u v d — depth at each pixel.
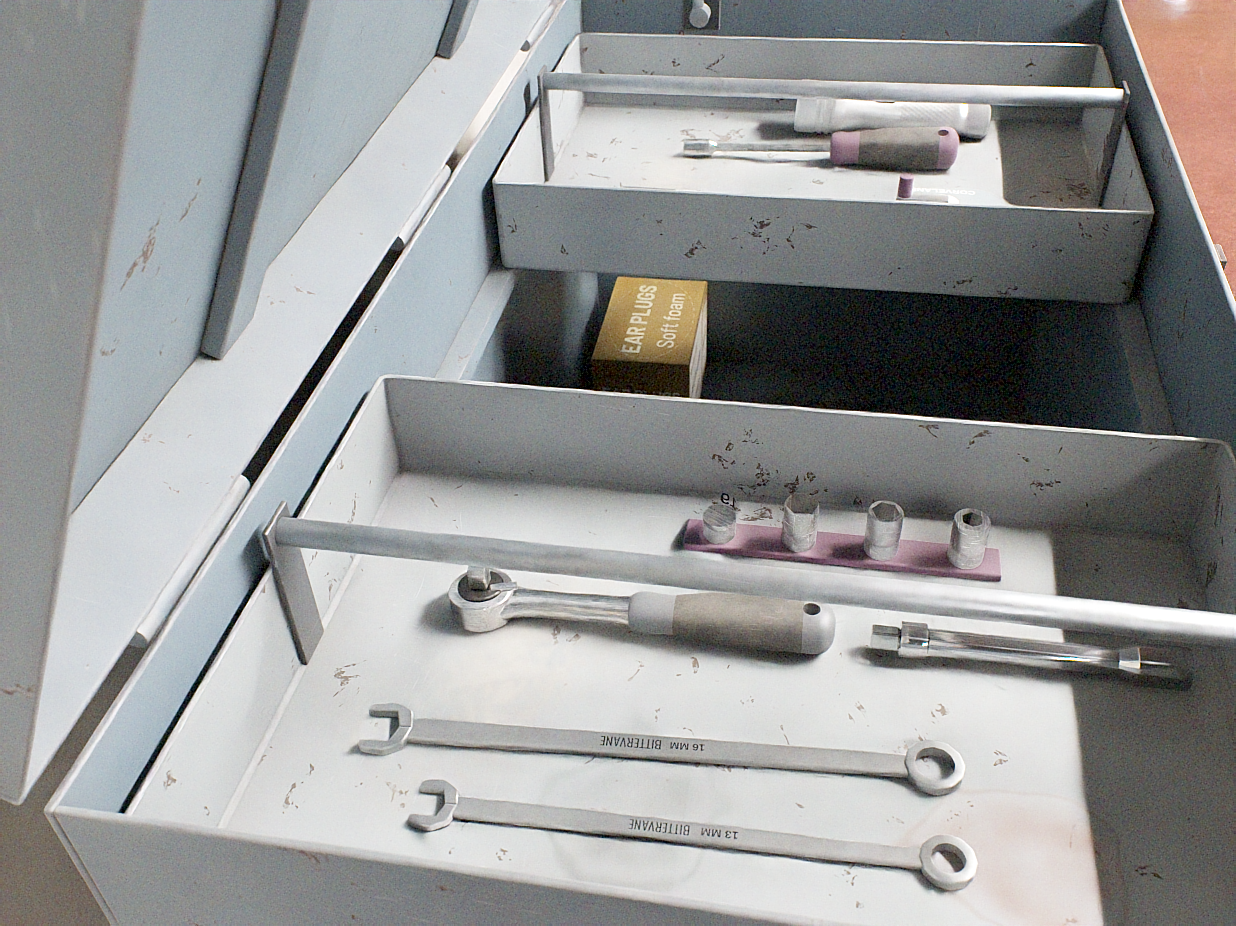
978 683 0.576
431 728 0.563
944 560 0.634
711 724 0.564
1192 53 2.174
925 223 0.818
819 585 0.509
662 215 0.852
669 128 1.079
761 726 0.562
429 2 0.780
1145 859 0.502
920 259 0.836
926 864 0.497
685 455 0.674
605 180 1.005
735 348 1.348
